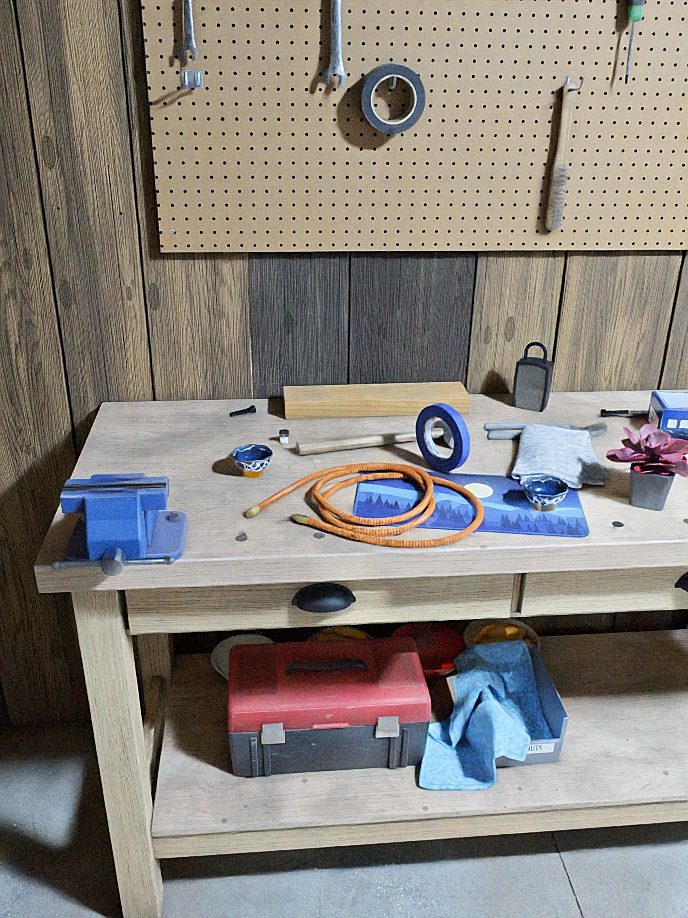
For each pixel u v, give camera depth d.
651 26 1.536
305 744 1.666
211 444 1.603
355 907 1.711
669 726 1.838
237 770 1.685
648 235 1.710
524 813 1.661
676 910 1.713
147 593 1.335
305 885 1.754
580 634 2.186
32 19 1.460
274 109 1.539
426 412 1.504
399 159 1.599
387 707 1.643
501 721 1.665
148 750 1.775
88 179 1.585
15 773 2.007
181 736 1.791
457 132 1.587
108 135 1.555
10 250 1.627
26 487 1.852
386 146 1.586
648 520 1.373
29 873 1.767
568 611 1.431
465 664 1.835
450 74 1.541
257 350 1.765
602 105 1.590
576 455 1.515
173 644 2.081
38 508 1.878
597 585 1.413
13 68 1.489
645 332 1.827
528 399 1.766
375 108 1.554
